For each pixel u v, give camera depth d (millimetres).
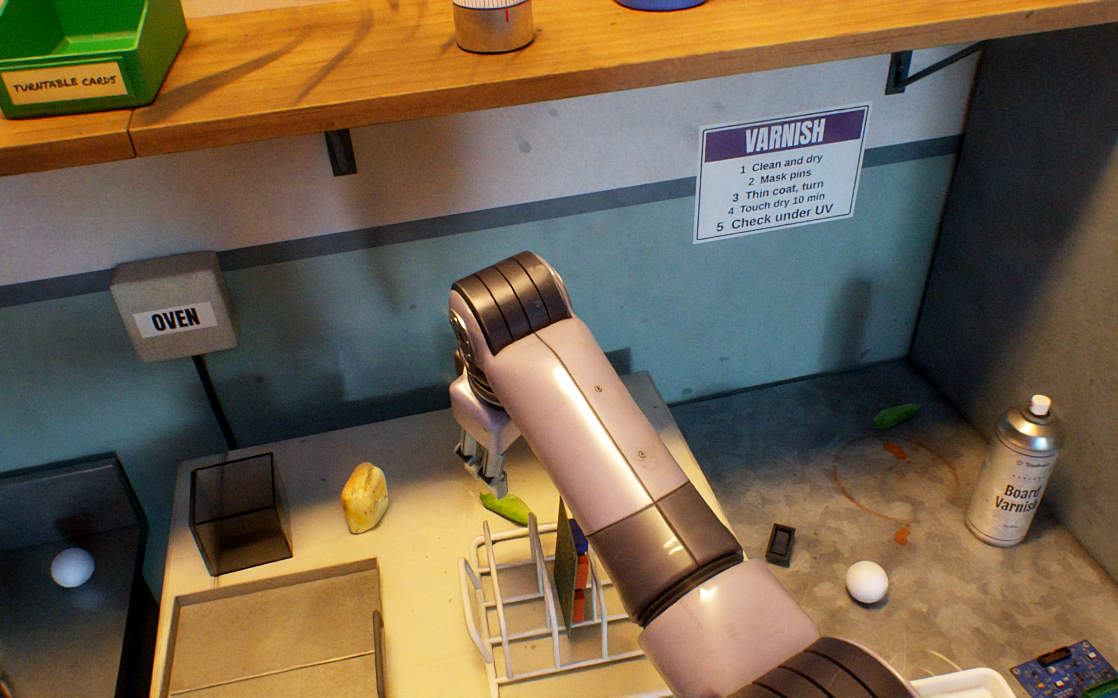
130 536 1077
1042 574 979
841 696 404
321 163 911
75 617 987
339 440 1033
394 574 878
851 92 1015
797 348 1228
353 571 877
